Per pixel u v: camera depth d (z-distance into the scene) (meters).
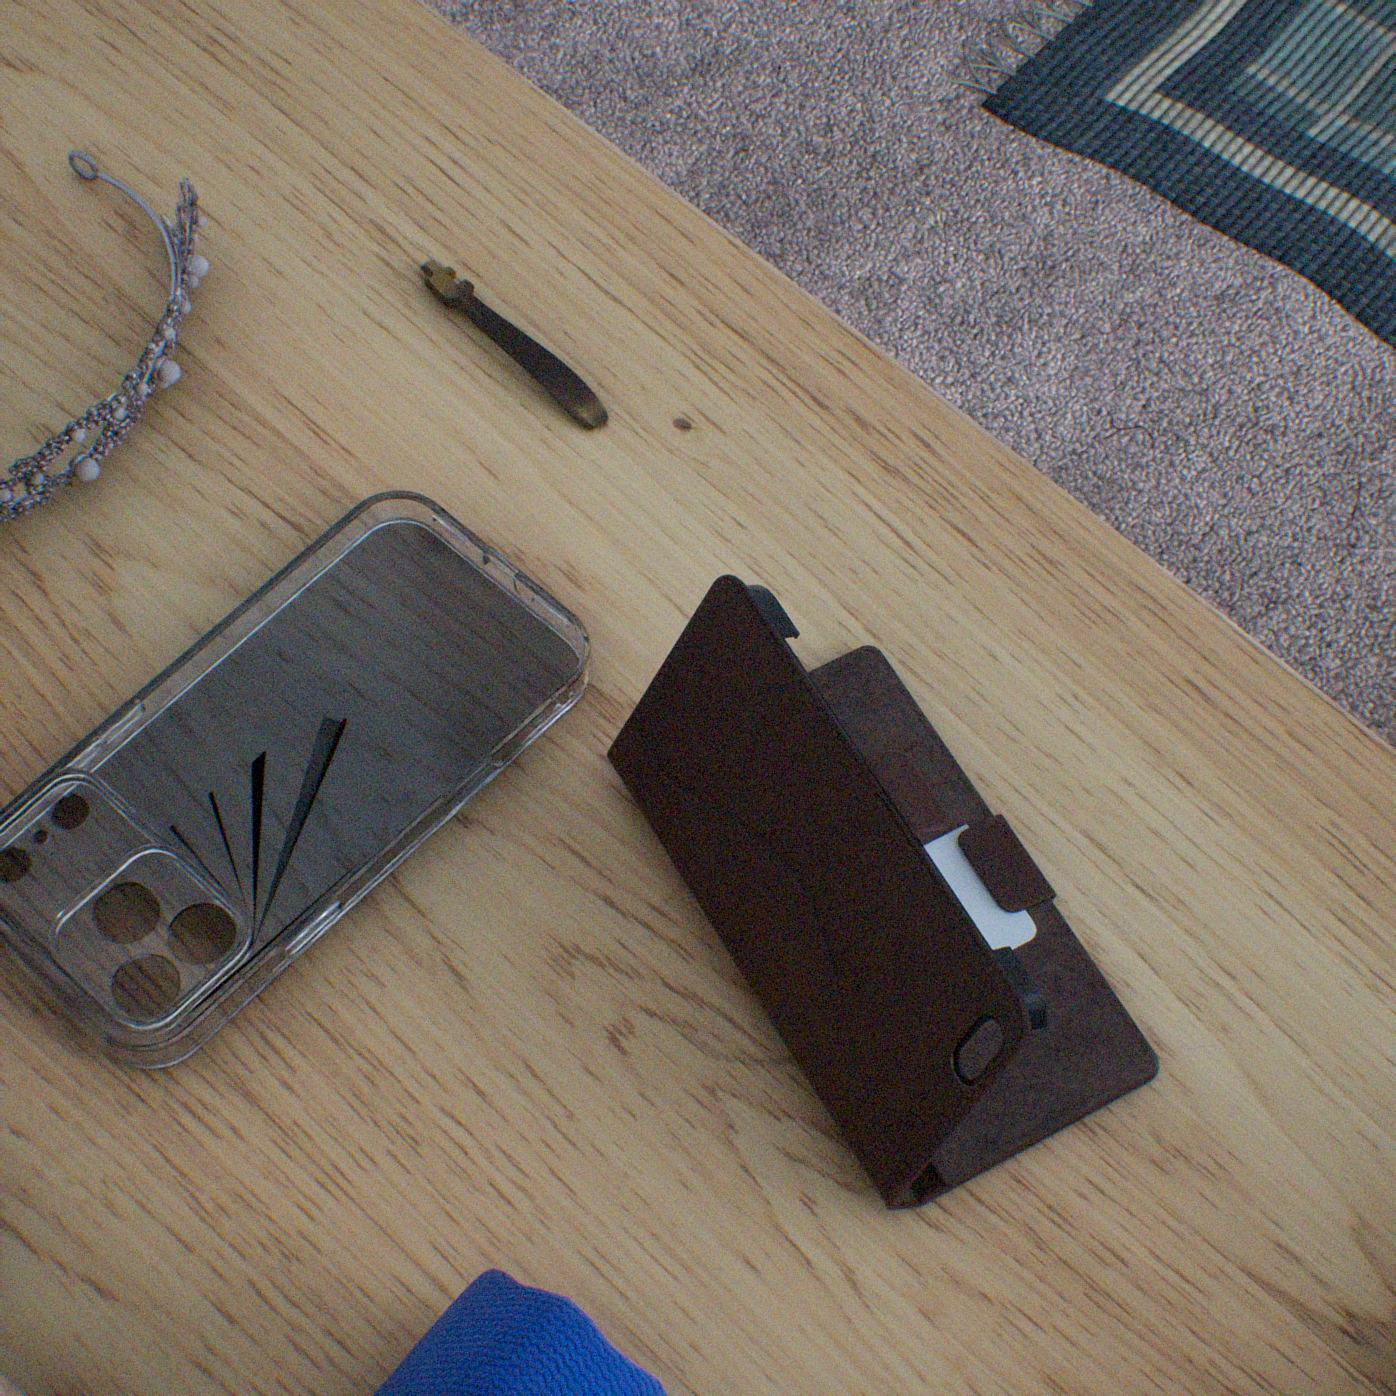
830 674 0.817
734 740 0.757
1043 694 0.819
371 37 0.944
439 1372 0.674
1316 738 0.811
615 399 0.870
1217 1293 0.731
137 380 0.841
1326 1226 0.740
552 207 0.907
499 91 0.931
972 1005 0.702
